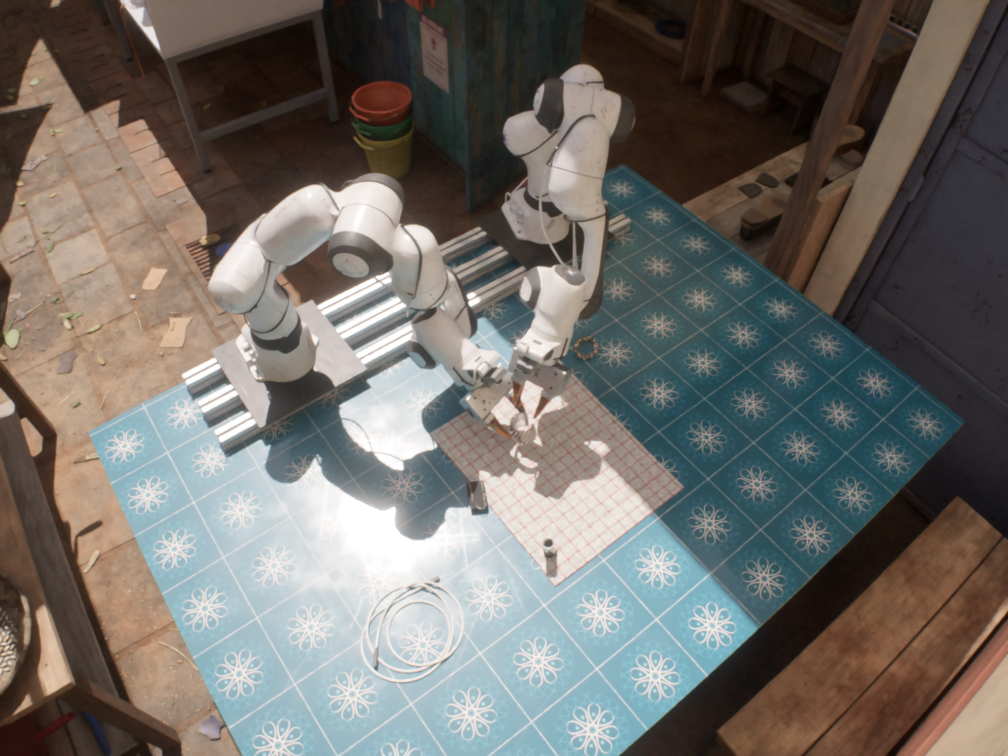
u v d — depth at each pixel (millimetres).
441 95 3528
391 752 1261
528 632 1405
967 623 1822
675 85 4292
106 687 1901
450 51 3255
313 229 1302
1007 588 1881
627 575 1480
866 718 1677
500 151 3388
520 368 1465
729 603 1442
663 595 1454
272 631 1396
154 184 3643
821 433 1704
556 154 1444
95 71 4402
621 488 1604
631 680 1347
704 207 2603
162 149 3839
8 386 2404
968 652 1772
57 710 1854
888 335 2296
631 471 1631
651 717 1304
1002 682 1500
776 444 1684
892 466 1647
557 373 1505
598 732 1287
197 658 1357
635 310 1946
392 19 3570
